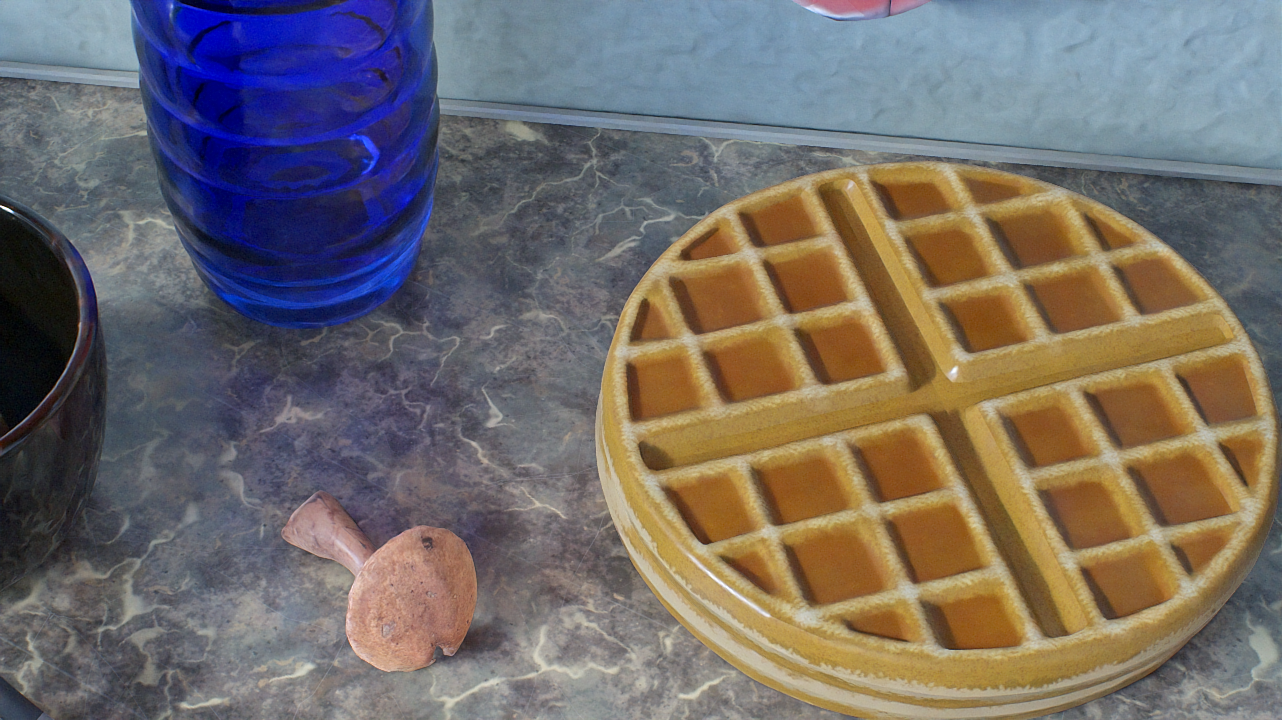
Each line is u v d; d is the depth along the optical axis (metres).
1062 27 0.702
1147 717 0.601
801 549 0.587
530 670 0.605
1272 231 0.719
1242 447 0.612
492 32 0.724
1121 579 0.584
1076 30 0.703
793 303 0.642
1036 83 0.719
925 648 0.566
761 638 0.577
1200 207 0.725
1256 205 0.727
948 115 0.732
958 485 0.600
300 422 0.658
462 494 0.643
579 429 0.659
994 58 0.713
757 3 0.706
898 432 0.612
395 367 0.673
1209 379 0.628
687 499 0.596
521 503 0.641
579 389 0.669
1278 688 0.608
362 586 0.585
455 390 0.667
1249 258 0.711
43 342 0.630
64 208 0.711
